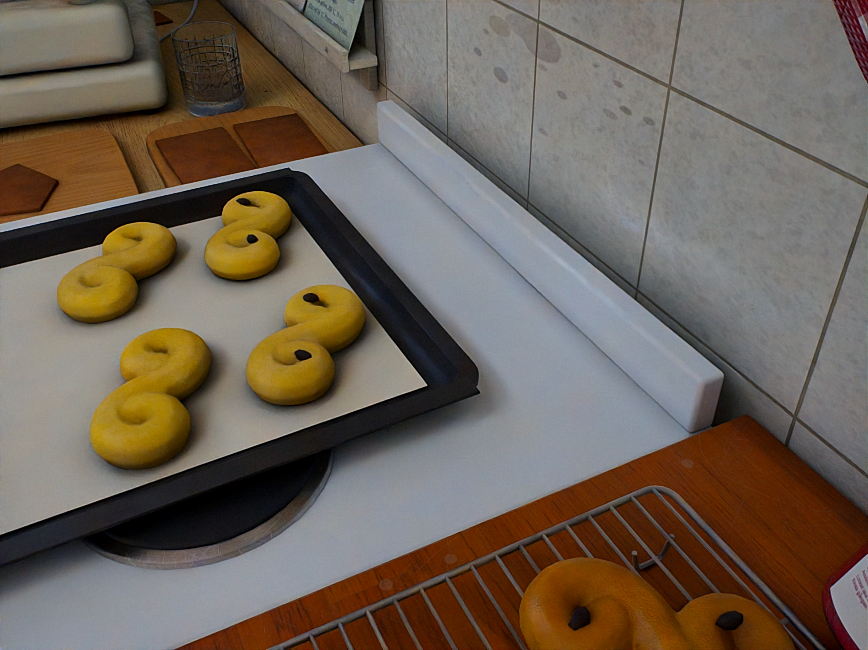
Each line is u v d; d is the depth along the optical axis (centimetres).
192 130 104.0
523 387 55.7
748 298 49.8
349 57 89.1
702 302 53.7
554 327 61.1
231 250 63.4
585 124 60.0
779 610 38.9
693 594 41.7
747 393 52.3
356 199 77.5
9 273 65.5
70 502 46.4
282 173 76.1
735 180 48.0
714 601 36.4
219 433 50.7
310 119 110.9
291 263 66.3
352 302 57.8
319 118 111.2
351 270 65.3
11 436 50.7
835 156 41.4
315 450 47.5
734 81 46.0
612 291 56.9
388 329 59.3
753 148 46.1
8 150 99.8
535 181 68.8
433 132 84.6
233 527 45.4
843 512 45.8
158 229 66.2
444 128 81.9
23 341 58.3
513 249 66.3
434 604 41.3
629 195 57.6
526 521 45.5
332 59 90.3
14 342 58.3
